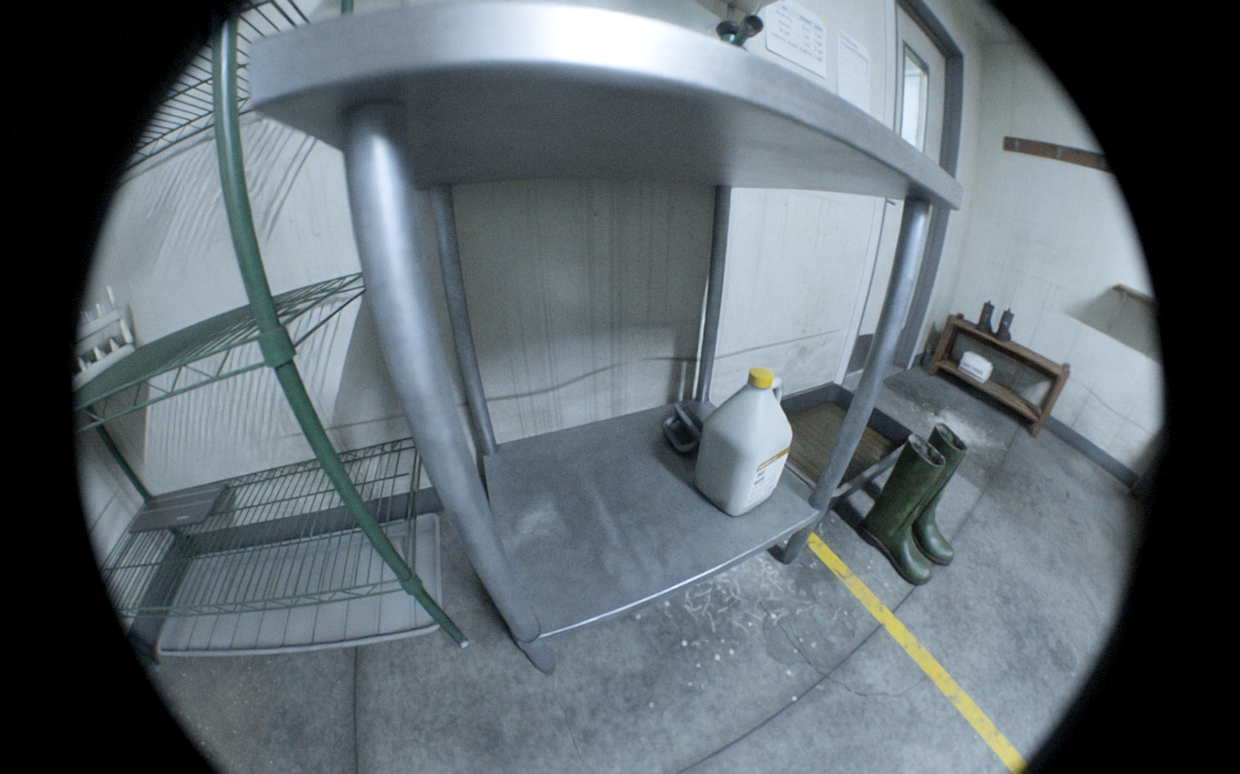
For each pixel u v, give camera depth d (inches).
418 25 3.39
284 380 9.98
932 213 54.00
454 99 5.68
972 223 55.48
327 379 25.18
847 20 23.35
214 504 19.18
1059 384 38.09
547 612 19.13
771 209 34.83
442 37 3.71
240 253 7.19
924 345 72.80
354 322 24.24
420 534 33.68
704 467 26.75
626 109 7.69
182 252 13.54
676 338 38.77
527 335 31.71
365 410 28.18
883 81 29.75
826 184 17.35
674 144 12.21
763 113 6.93
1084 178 24.46
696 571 21.75
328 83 3.31
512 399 34.37
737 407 23.39
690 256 34.19
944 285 63.96
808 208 36.67
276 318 9.19
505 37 4.12
